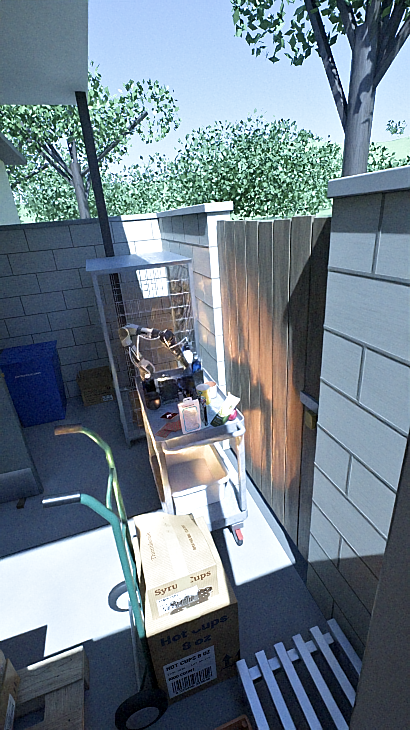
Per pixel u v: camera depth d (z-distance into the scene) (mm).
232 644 1326
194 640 1238
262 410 1964
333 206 1010
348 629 1411
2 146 6468
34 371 3140
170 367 4128
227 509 1991
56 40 1901
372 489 1092
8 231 3115
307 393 1453
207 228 2109
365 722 225
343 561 1345
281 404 1713
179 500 1941
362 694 222
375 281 913
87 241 3346
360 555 1226
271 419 1867
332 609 1510
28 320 3442
